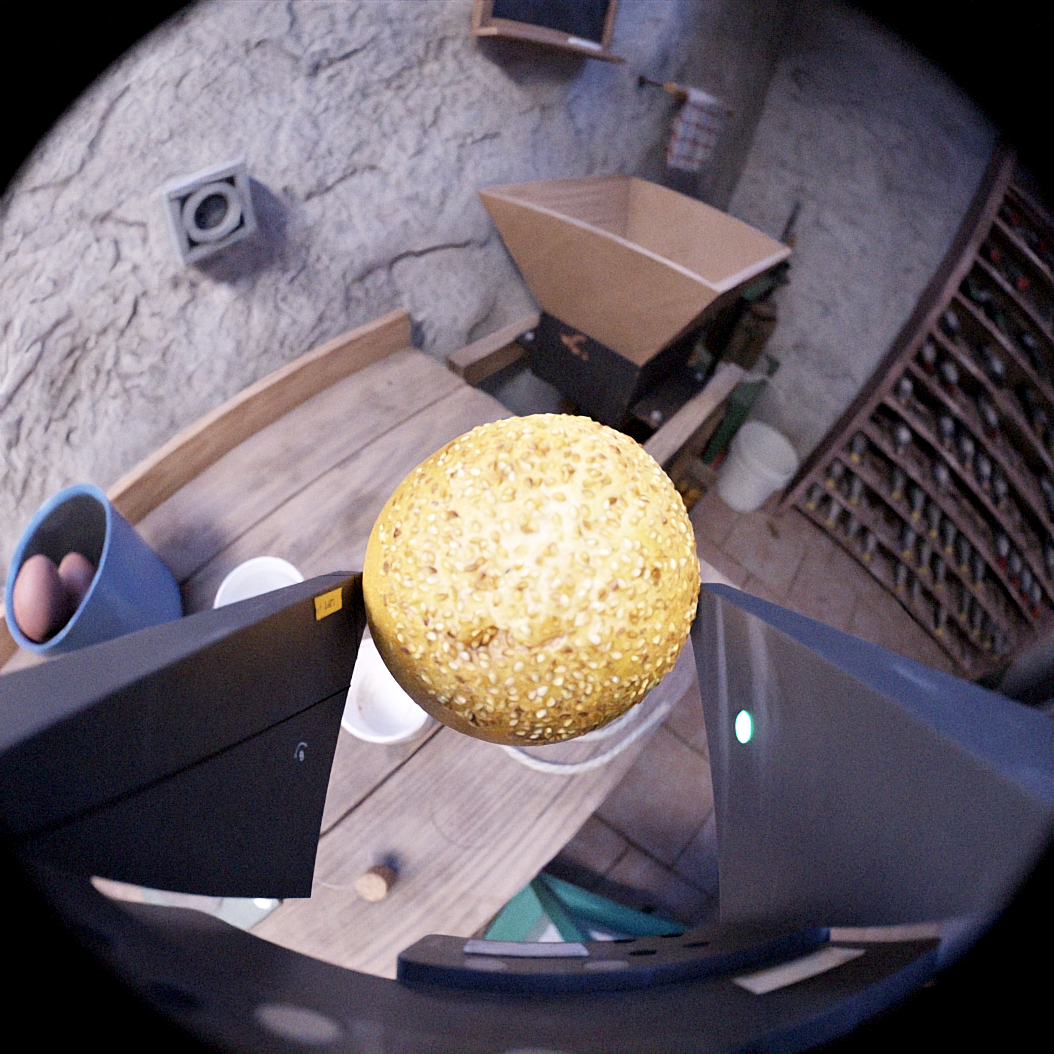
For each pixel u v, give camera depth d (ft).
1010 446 2.859
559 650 0.238
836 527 4.870
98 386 0.983
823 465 4.477
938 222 2.354
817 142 2.771
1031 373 1.910
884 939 2.165
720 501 5.448
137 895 0.600
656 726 1.215
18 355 0.605
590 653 0.240
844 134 2.475
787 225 3.074
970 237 1.772
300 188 1.137
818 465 4.530
